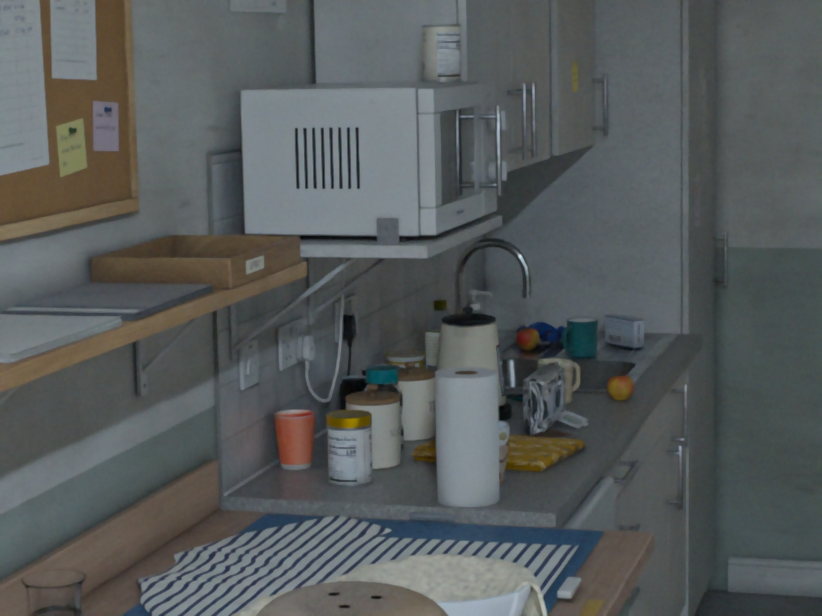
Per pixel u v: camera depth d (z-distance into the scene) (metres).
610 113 5.131
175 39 3.169
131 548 2.985
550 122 4.644
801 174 5.616
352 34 3.811
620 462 4.094
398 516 3.312
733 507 5.817
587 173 5.172
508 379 4.796
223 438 3.395
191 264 2.803
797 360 5.698
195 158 3.265
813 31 5.547
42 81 2.682
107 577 2.901
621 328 4.957
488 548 3.020
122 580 2.912
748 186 5.664
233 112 3.433
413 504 3.314
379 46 3.799
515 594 2.270
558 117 4.638
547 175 5.204
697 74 5.237
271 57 3.619
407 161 3.255
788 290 5.676
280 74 3.669
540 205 5.221
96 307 2.552
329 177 3.299
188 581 2.863
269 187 3.332
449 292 4.913
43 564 2.693
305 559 2.976
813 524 5.755
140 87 3.037
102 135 2.875
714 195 5.668
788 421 5.732
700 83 5.298
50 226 2.705
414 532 3.144
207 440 3.344
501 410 4.024
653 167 5.119
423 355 4.255
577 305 5.233
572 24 4.787
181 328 3.220
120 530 2.944
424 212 3.260
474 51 3.811
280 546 3.056
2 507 2.617
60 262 2.775
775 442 5.752
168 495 3.124
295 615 1.843
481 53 3.868
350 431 3.443
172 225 3.174
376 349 4.295
